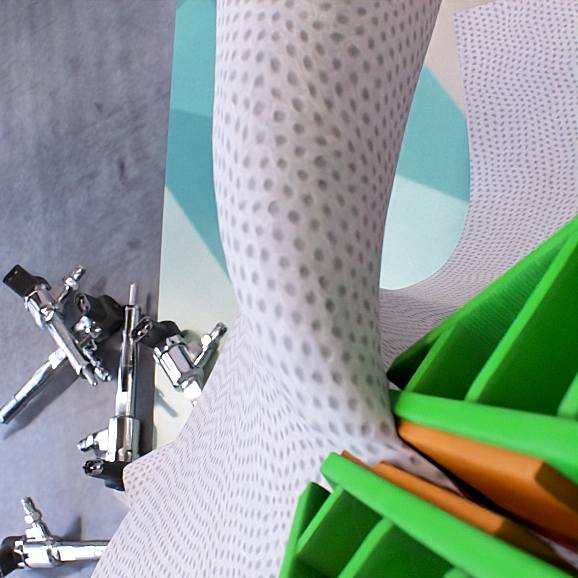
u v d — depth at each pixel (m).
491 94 0.250
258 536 0.099
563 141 0.235
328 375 0.073
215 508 0.113
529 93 0.246
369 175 0.083
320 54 0.083
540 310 0.061
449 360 0.075
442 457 0.066
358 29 0.085
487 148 0.246
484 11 0.258
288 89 0.081
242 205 0.079
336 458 0.080
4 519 0.288
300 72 0.082
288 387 0.075
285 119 0.080
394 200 0.257
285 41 0.082
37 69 0.333
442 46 0.262
